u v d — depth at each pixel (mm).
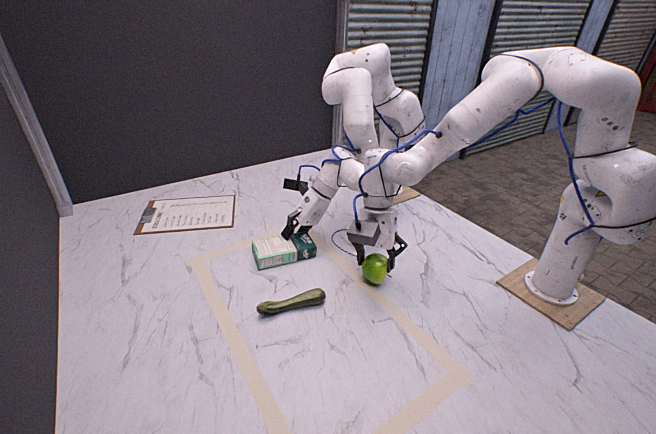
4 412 464
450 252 1072
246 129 1491
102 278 928
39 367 615
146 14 1124
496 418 642
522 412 653
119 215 1196
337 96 961
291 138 1636
